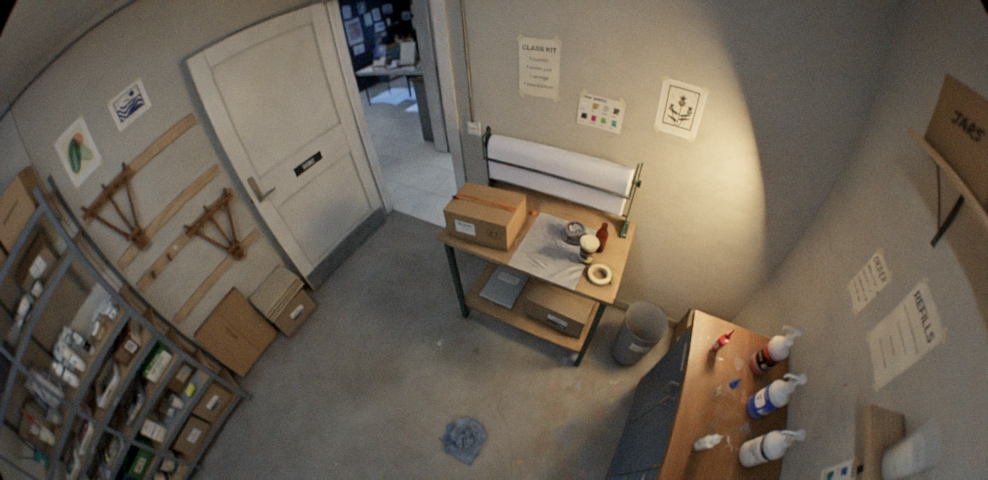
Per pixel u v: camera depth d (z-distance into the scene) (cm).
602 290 132.7
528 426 167.0
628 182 131.9
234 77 119.1
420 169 356.3
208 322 154.2
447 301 230.4
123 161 77.0
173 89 92.5
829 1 39.1
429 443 161.1
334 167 219.7
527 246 152.2
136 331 91.9
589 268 138.3
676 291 180.4
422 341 208.4
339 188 232.1
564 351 199.1
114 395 65.6
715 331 105.3
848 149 69.0
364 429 165.3
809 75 64.9
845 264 68.8
